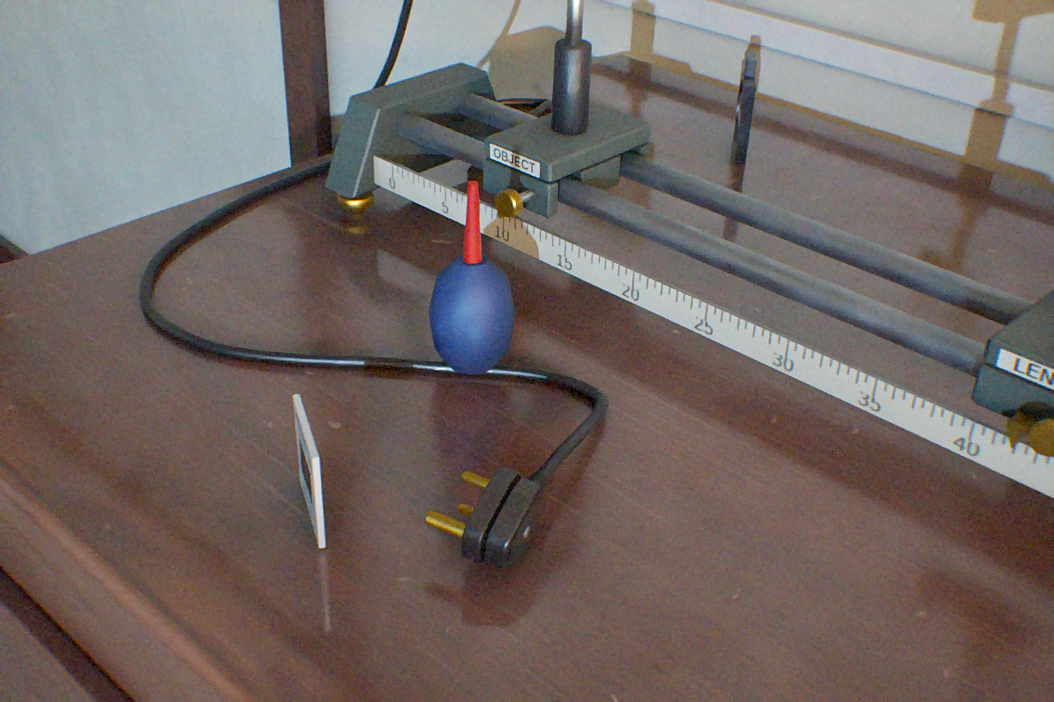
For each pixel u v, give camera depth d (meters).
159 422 0.630
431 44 1.362
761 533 0.566
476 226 0.632
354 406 0.646
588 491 0.590
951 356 0.587
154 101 1.838
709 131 0.978
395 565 0.543
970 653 0.505
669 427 0.636
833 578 0.542
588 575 0.540
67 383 0.658
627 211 0.703
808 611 0.524
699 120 0.997
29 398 0.646
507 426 0.633
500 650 0.501
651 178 0.754
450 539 0.558
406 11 0.815
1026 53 0.909
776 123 0.995
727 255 0.663
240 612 0.517
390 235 0.813
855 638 0.511
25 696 0.722
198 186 1.839
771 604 0.527
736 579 0.540
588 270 0.710
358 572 0.539
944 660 0.502
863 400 0.608
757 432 0.634
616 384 0.668
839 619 0.520
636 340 0.707
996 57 0.926
